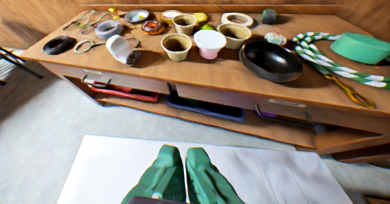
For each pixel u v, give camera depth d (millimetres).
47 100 1086
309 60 372
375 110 270
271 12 532
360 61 347
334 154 651
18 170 744
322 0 551
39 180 701
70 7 946
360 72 327
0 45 1815
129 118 905
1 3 1112
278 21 557
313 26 506
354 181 590
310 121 333
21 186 690
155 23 604
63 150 797
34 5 1026
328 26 497
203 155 98
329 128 748
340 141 481
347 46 359
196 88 400
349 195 561
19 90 1200
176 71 402
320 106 302
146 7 751
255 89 331
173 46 481
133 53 434
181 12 721
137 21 646
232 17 619
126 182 282
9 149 832
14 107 1066
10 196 665
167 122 861
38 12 1078
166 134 808
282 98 315
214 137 771
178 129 822
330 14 554
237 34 475
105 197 268
